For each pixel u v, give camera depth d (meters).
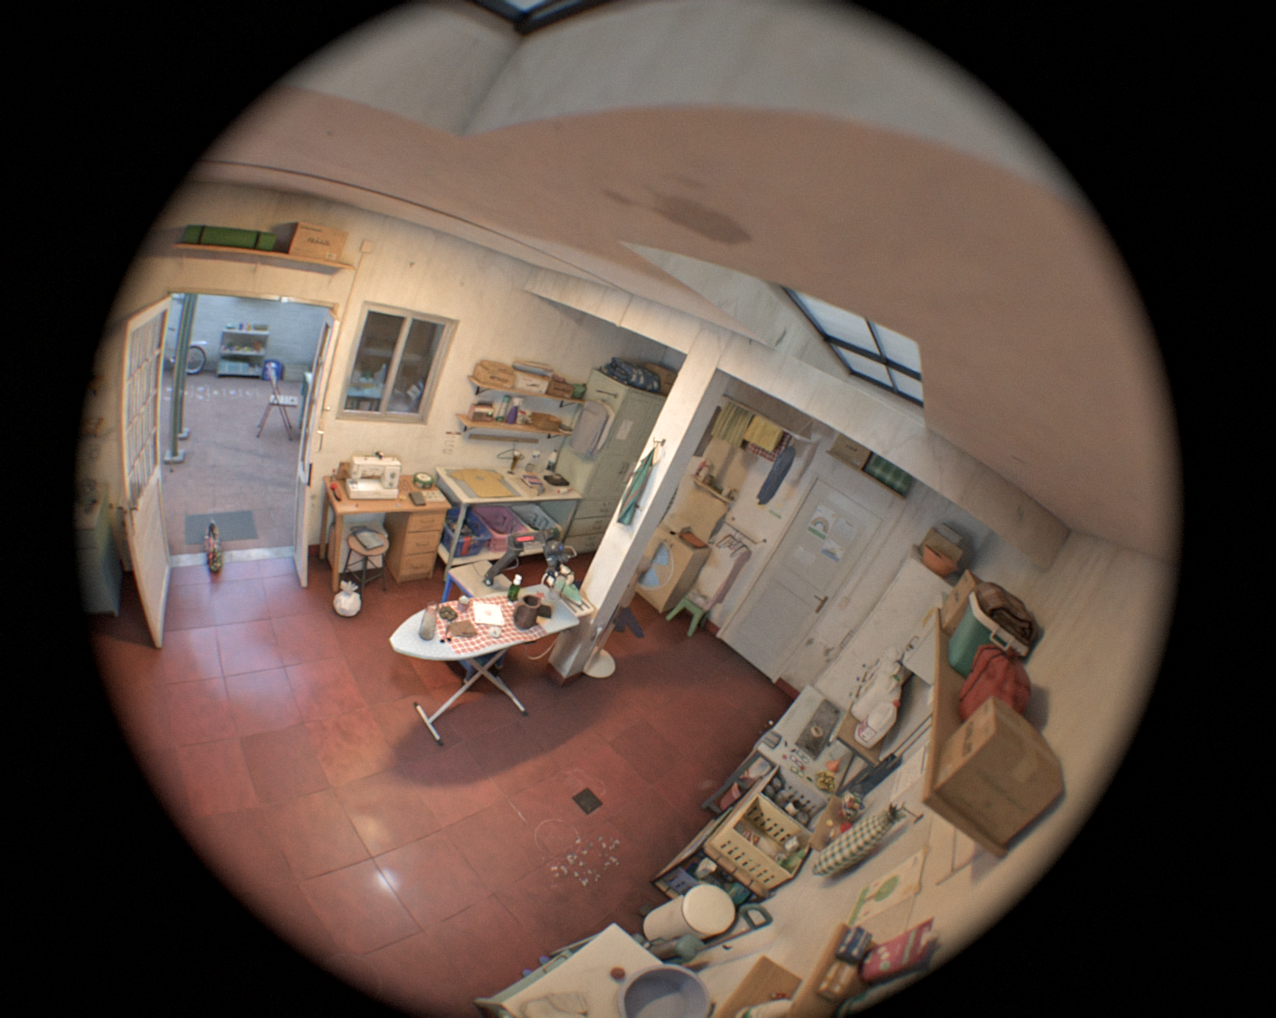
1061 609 1.007
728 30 0.247
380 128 0.512
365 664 2.516
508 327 3.382
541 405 4.126
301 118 0.427
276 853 1.146
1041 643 1.035
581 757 2.657
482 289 3.013
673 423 2.477
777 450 3.492
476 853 1.751
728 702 3.756
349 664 2.443
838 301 0.727
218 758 1.347
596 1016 0.708
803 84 0.222
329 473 2.895
